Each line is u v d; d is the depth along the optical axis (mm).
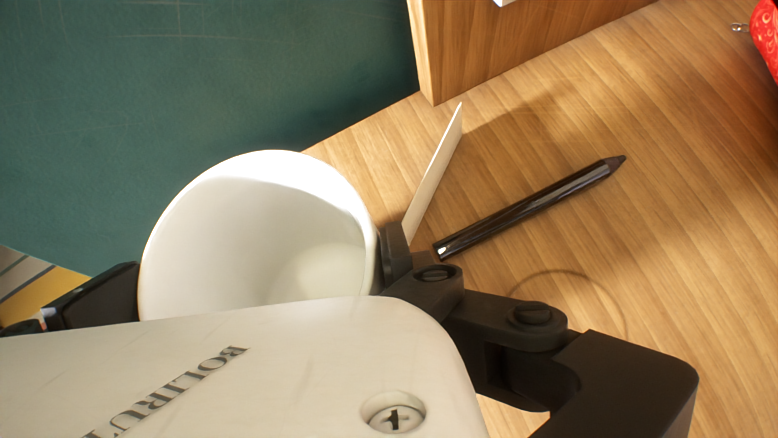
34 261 1279
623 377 52
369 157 239
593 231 197
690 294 177
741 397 155
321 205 155
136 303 118
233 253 162
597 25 243
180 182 258
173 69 189
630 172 205
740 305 170
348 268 207
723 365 162
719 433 152
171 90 198
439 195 221
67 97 172
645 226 193
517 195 212
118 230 267
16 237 223
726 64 218
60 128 183
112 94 183
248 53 202
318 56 224
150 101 198
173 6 163
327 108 262
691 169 199
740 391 156
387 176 232
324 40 216
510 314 70
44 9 135
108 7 149
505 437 171
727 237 182
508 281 196
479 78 239
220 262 156
